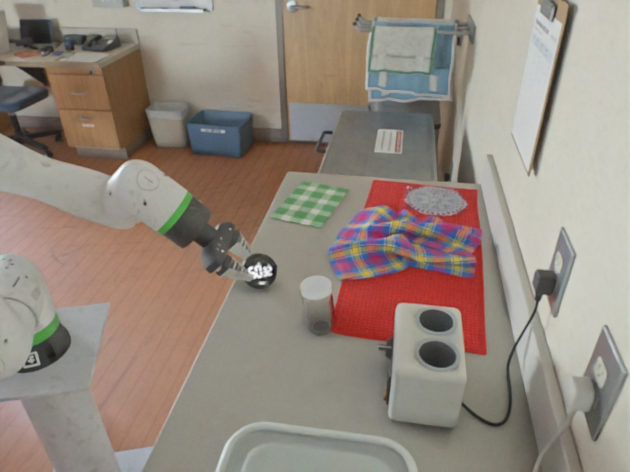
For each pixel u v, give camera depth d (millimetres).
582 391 629
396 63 2252
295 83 3880
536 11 1049
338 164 1830
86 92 3553
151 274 2669
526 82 1088
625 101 631
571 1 876
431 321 905
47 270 2704
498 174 1397
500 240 1207
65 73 3503
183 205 1011
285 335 1019
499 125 1438
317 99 3920
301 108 3978
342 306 1086
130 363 2152
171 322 2362
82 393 1311
